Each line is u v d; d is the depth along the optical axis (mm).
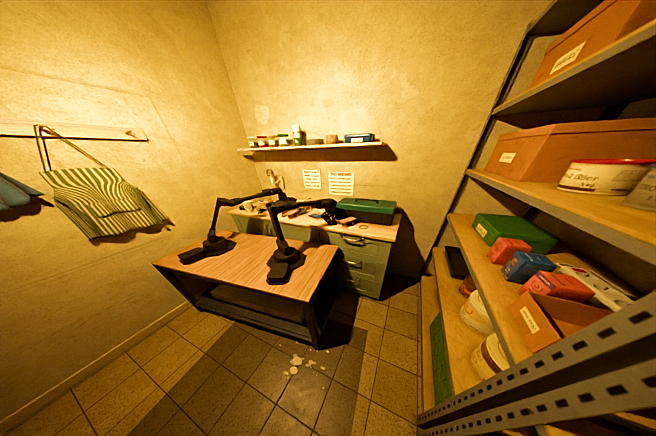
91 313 874
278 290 730
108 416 759
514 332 372
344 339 1048
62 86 672
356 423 721
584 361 222
